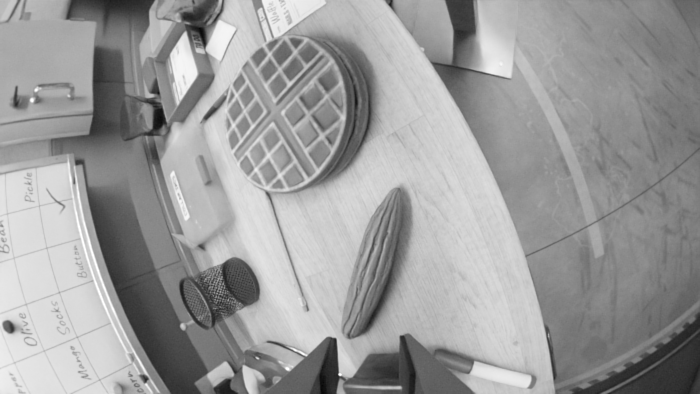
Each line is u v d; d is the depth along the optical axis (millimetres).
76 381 180
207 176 349
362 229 289
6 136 173
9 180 182
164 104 394
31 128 220
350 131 245
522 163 908
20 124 191
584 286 821
